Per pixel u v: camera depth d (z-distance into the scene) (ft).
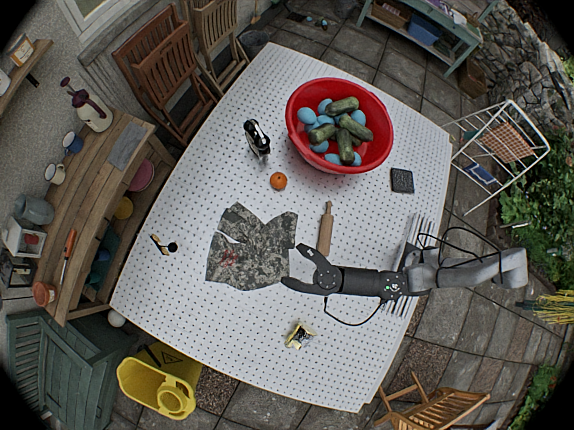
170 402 3.173
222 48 5.608
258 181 2.594
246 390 4.556
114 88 3.064
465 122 7.202
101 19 2.045
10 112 1.312
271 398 4.567
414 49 7.805
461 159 6.717
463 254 5.956
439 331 5.356
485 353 5.319
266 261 2.412
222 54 5.784
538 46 4.074
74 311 2.430
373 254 2.565
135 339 4.287
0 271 1.470
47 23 1.143
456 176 6.560
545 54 3.754
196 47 4.564
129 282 2.180
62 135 2.441
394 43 7.682
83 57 2.007
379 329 2.382
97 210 2.552
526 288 6.059
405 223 2.696
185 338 2.134
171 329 2.135
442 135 3.107
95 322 3.851
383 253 2.581
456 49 7.099
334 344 2.297
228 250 2.389
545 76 4.077
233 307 2.275
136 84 3.532
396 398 4.812
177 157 5.607
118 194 2.885
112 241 3.556
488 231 6.161
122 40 2.592
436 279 1.338
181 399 3.064
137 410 3.955
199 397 4.357
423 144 3.003
